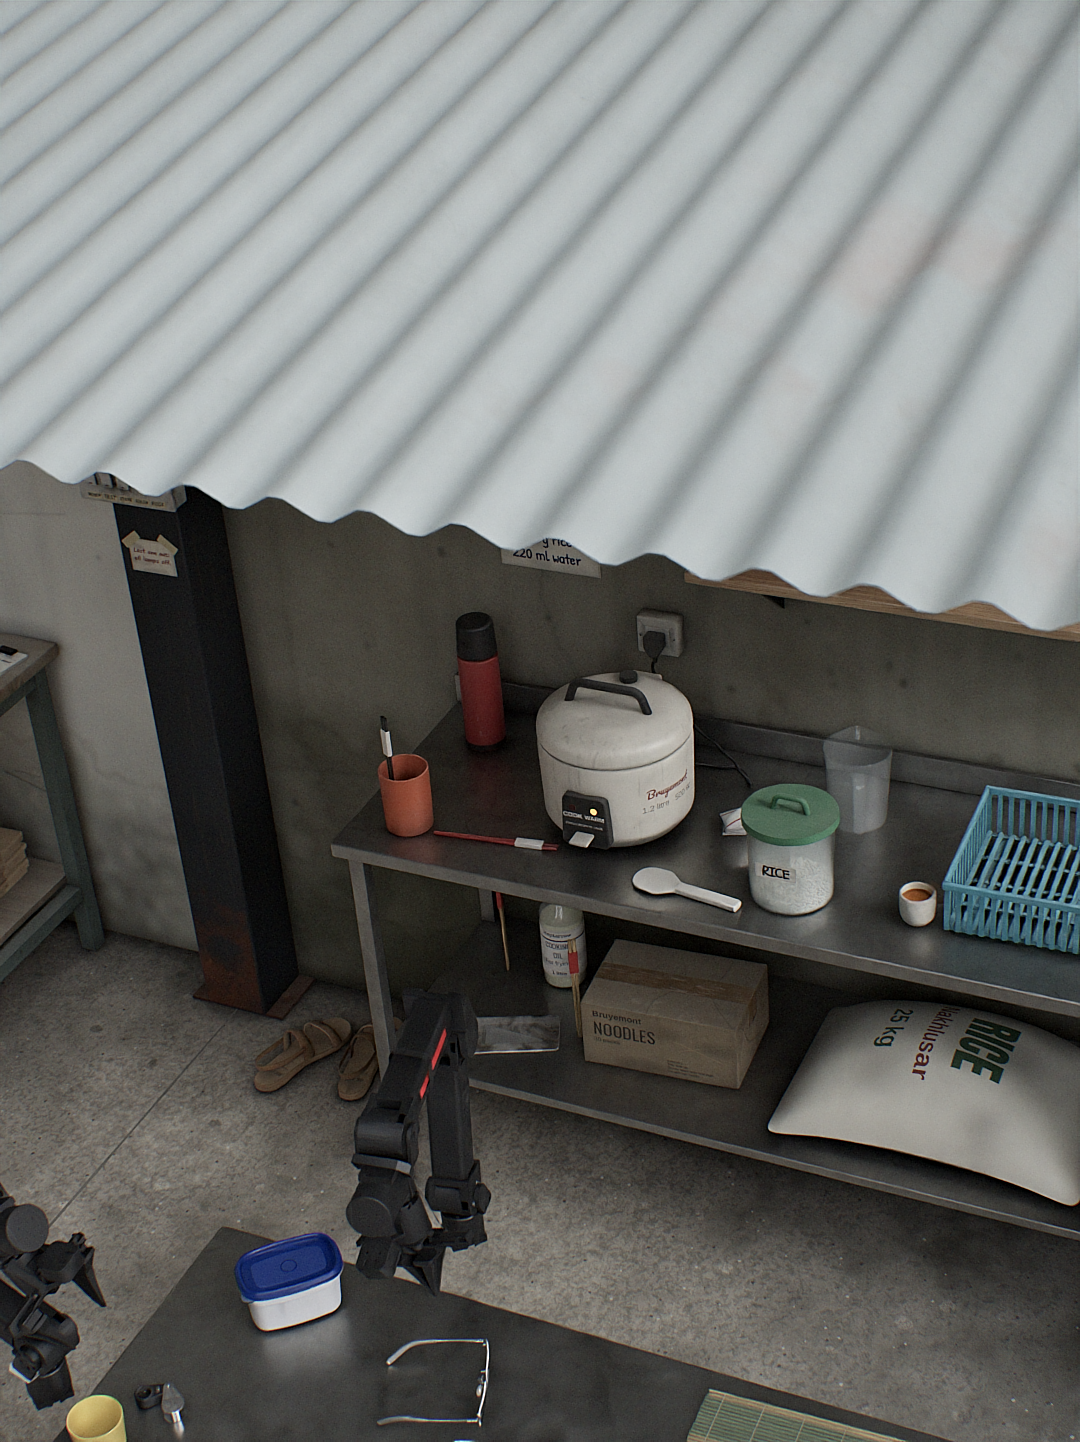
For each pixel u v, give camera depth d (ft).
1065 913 11.849
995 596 4.942
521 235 6.563
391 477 5.638
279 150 7.226
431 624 14.503
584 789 12.823
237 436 5.889
